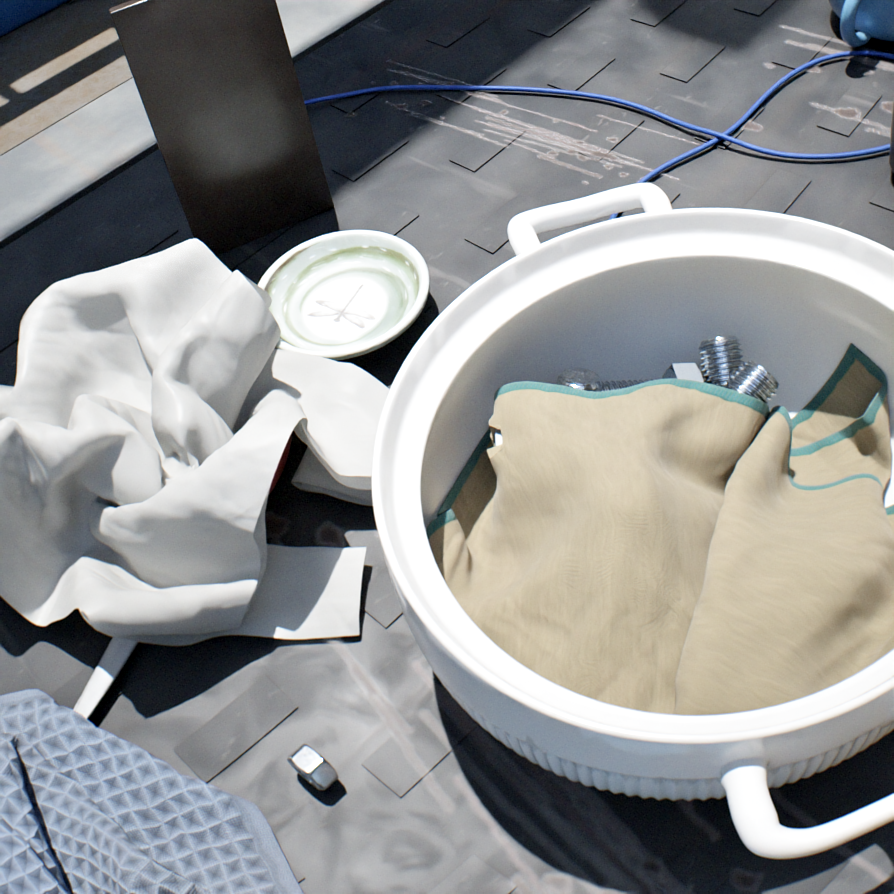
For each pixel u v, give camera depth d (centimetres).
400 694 37.8
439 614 30.8
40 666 40.5
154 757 35.3
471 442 42.9
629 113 68.7
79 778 34.5
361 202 65.6
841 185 58.8
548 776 33.6
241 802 33.7
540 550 36.1
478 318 41.9
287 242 63.5
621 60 74.2
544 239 59.8
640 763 25.9
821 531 34.7
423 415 38.4
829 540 33.9
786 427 40.1
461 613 31.0
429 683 38.0
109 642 41.4
